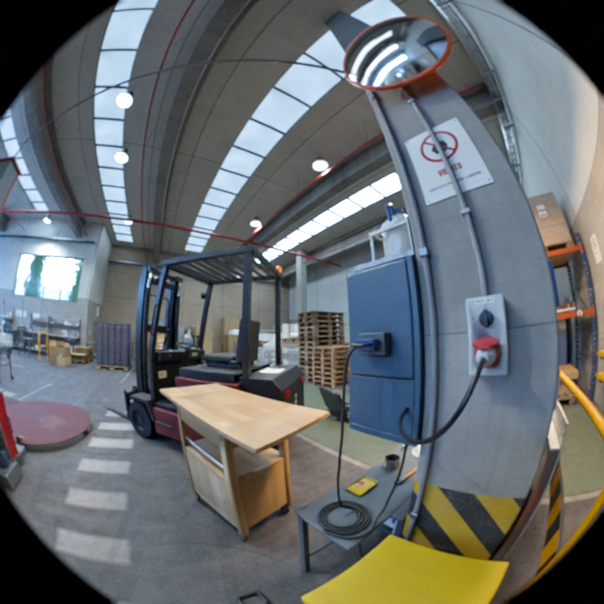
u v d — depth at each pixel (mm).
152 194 5755
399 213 879
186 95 2218
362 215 8348
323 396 3203
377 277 702
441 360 525
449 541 302
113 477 850
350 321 781
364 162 4787
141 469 1130
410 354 582
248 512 752
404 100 609
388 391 623
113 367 4828
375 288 705
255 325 2336
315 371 5450
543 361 296
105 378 3745
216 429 749
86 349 5021
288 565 524
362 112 3579
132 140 3272
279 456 1058
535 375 307
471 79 1853
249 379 1692
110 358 4843
